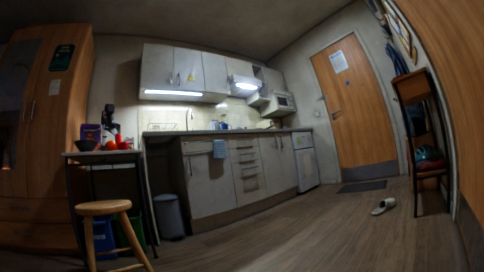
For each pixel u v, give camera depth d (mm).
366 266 427
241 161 1677
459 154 276
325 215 1171
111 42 1728
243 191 1607
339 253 611
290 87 2829
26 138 662
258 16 2028
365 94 1747
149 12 1627
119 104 1683
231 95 2508
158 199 1262
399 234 495
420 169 575
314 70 2388
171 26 1970
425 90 506
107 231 822
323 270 531
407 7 347
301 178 2079
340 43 1936
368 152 1752
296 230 1058
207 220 1412
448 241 200
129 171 1598
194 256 905
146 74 1623
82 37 1021
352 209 1088
